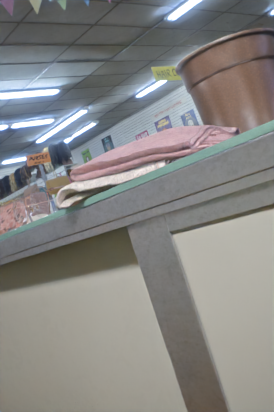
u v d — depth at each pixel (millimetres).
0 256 729
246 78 664
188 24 7893
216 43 657
